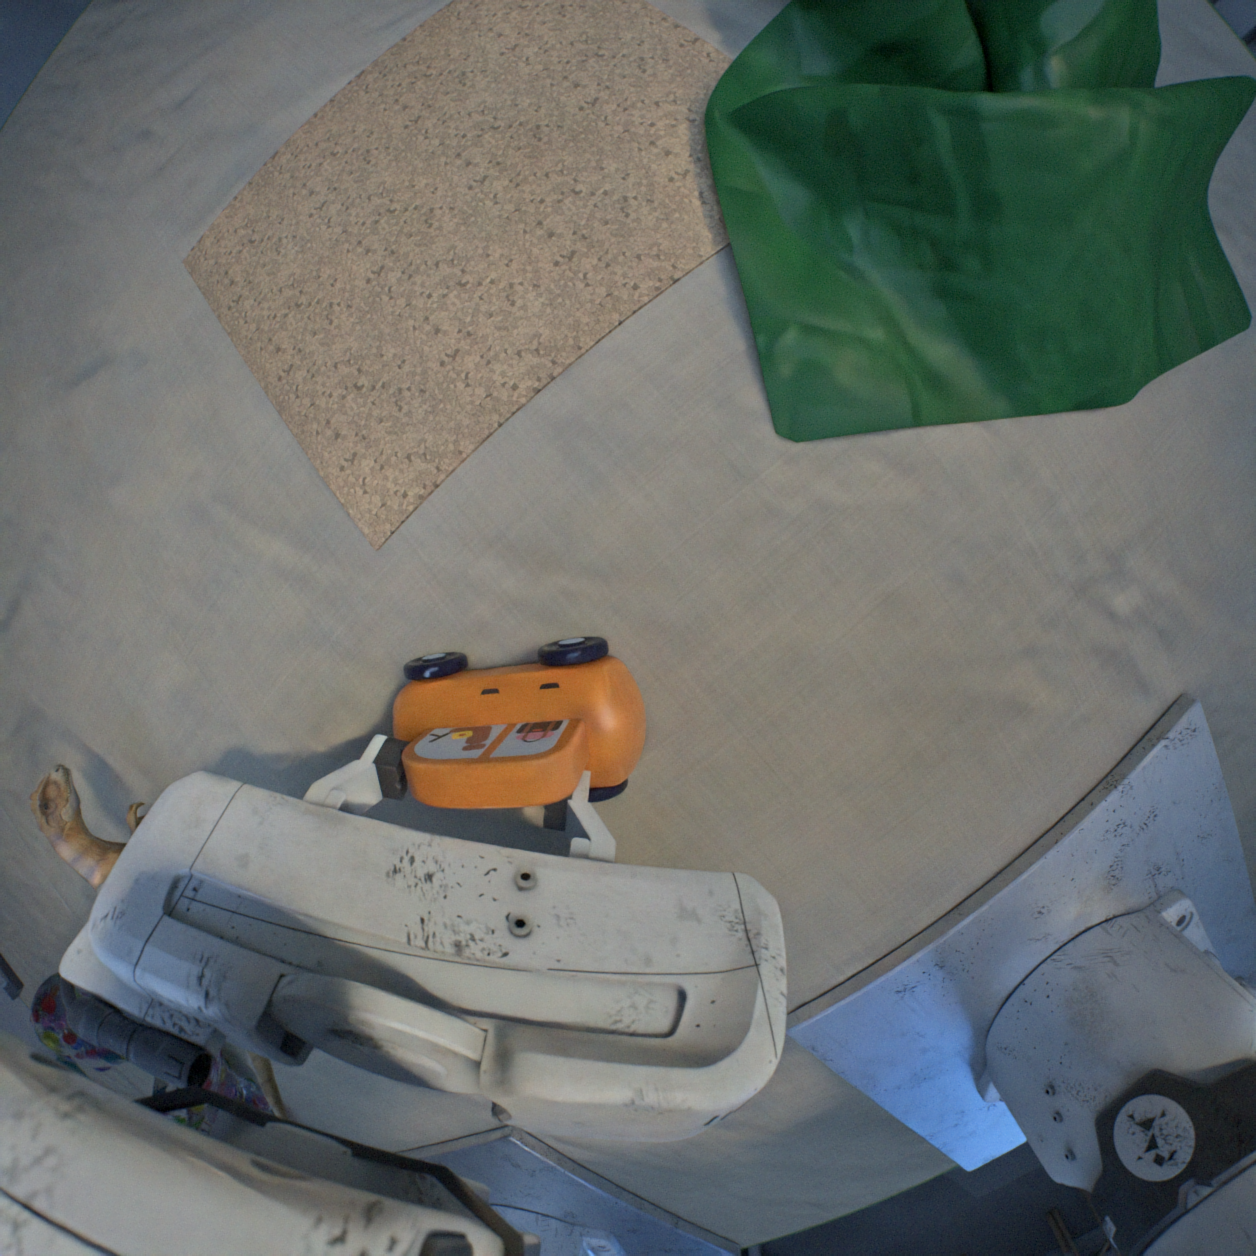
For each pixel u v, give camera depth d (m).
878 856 0.235
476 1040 0.095
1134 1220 0.101
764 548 0.220
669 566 0.224
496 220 0.204
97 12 0.188
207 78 0.198
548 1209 0.292
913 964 0.228
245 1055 0.312
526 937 0.123
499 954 0.118
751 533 0.219
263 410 0.228
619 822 0.242
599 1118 0.089
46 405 0.240
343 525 0.232
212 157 0.207
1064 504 0.204
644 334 0.210
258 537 0.237
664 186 0.196
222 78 0.197
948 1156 0.254
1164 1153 0.108
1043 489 0.204
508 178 0.200
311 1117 0.318
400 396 0.219
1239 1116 0.098
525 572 0.229
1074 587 0.209
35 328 0.233
